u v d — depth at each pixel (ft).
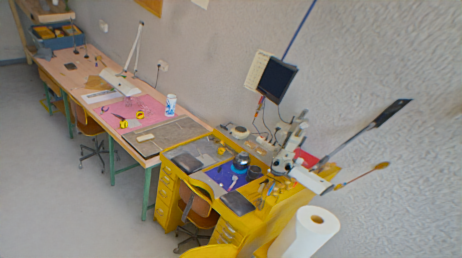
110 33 10.975
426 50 5.045
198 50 7.749
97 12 11.239
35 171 10.804
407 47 5.121
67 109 11.105
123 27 10.156
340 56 5.527
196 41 7.706
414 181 5.419
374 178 5.682
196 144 7.298
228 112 7.746
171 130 7.883
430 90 5.080
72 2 12.645
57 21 12.760
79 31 12.231
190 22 7.691
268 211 5.301
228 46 6.991
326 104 5.791
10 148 11.700
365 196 5.878
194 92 8.499
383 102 5.326
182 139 7.619
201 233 9.056
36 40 12.010
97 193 10.123
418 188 5.429
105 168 10.992
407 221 5.674
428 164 5.280
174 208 8.088
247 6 6.470
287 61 6.082
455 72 4.968
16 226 9.101
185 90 8.786
